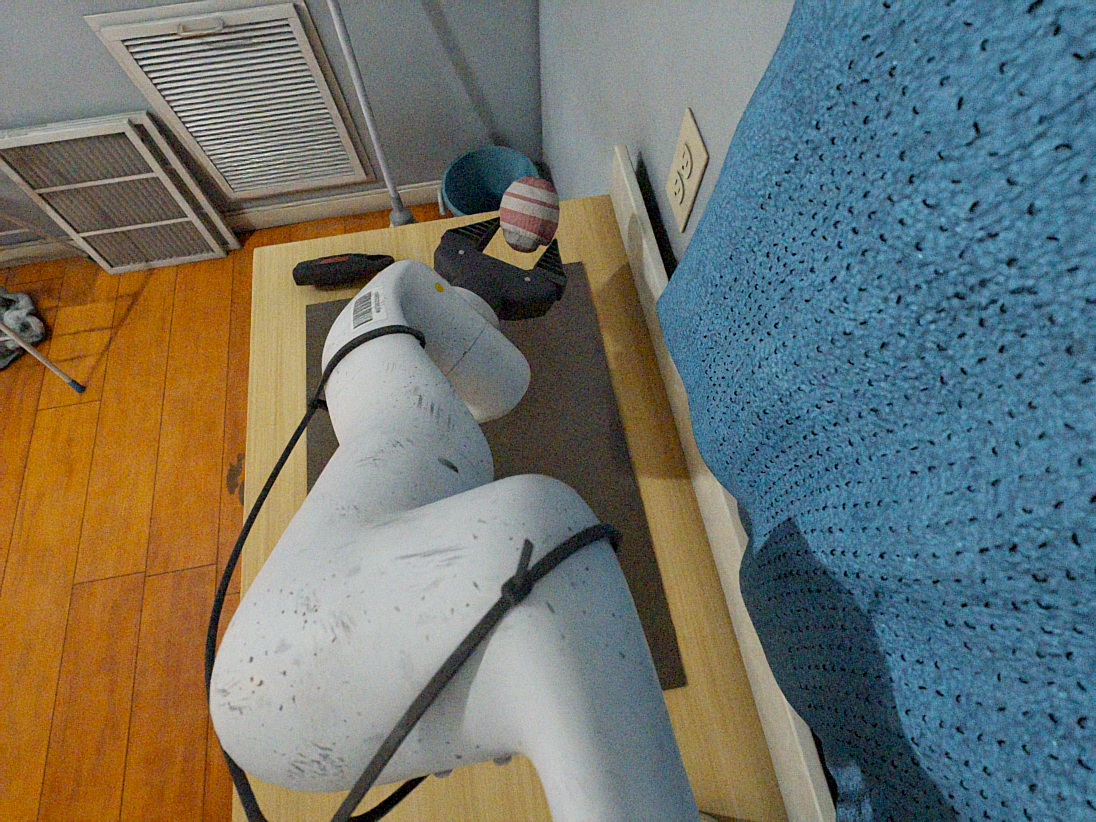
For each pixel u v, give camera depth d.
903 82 0.138
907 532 0.159
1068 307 0.110
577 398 0.688
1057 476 0.116
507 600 0.146
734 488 0.318
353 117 1.612
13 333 1.487
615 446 0.662
